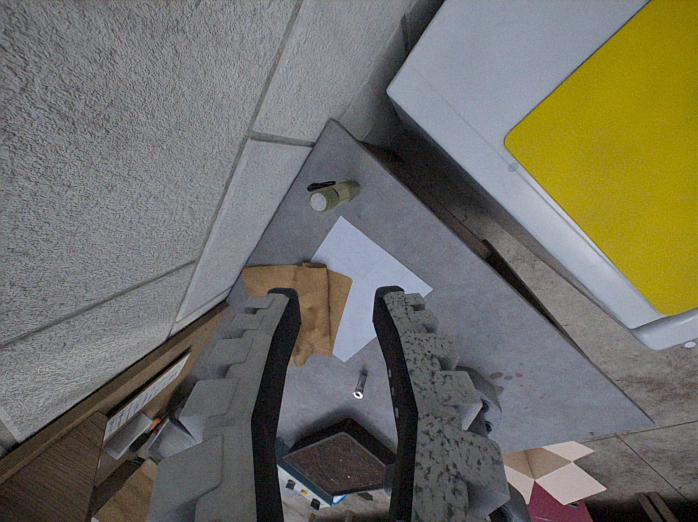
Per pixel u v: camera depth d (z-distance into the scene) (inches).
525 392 16.54
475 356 16.49
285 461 29.83
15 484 10.88
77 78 4.08
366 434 24.23
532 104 10.25
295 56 7.74
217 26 5.26
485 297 14.37
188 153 7.11
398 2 10.30
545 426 17.32
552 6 8.90
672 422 48.36
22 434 10.78
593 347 46.55
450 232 13.32
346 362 20.99
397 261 15.07
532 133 10.59
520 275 44.78
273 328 3.07
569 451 45.06
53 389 10.21
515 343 15.11
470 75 10.45
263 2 5.69
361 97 14.62
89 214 5.97
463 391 2.30
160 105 5.49
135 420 23.92
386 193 13.44
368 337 18.79
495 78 10.25
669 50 8.46
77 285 7.26
